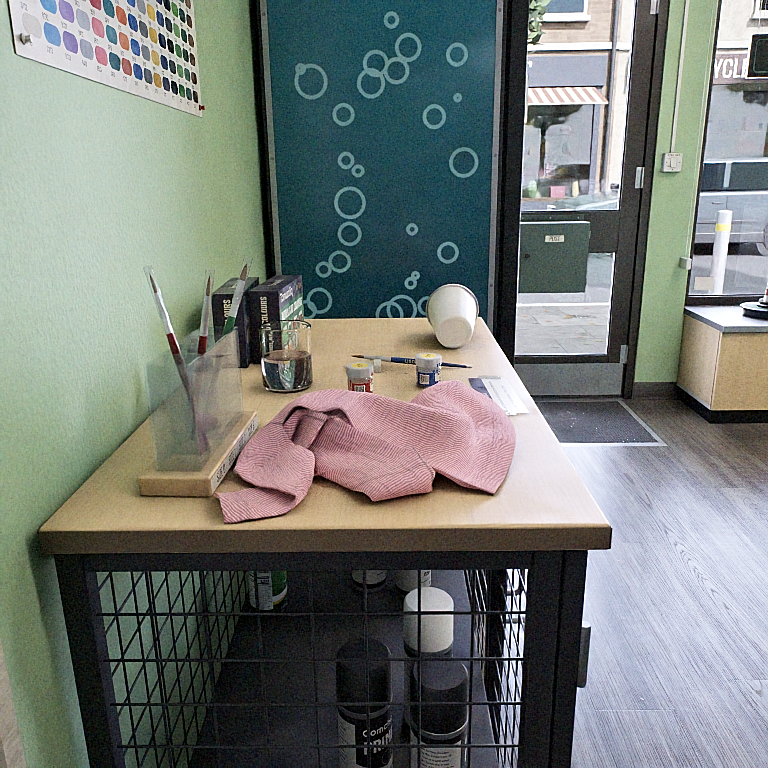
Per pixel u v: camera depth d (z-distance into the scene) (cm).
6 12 56.2
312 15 153.0
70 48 67.1
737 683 169.6
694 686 168.8
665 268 357.3
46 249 62.4
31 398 59.5
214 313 102.0
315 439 69.6
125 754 72.5
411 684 76.7
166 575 85.4
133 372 83.0
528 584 61.9
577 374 376.6
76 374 68.0
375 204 164.5
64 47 65.8
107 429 75.3
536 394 380.2
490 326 172.5
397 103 158.0
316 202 164.6
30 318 59.5
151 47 89.9
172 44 98.7
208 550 58.1
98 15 73.6
